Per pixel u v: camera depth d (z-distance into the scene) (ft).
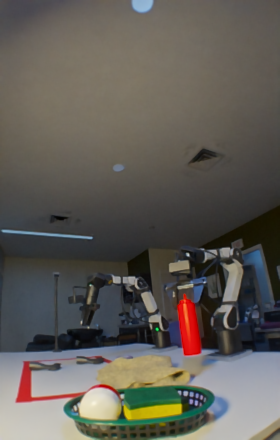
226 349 2.440
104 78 4.931
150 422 0.840
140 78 5.015
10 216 11.191
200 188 10.312
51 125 6.152
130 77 4.969
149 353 3.595
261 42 3.971
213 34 3.912
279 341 10.066
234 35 3.891
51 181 8.815
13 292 16.785
